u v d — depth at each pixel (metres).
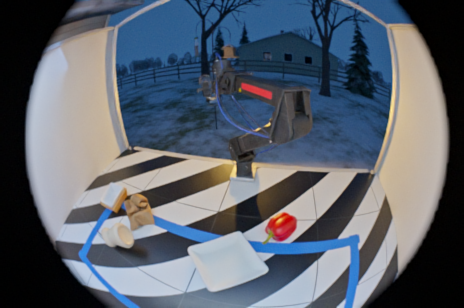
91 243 0.229
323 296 0.158
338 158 2.123
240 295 0.224
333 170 0.634
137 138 2.830
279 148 2.444
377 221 0.322
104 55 0.501
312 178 0.600
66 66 0.235
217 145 2.559
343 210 0.429
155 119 3.712
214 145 2.561
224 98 5.114
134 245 0.319
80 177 0.438
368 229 0.314
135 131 3.133
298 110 0.392
